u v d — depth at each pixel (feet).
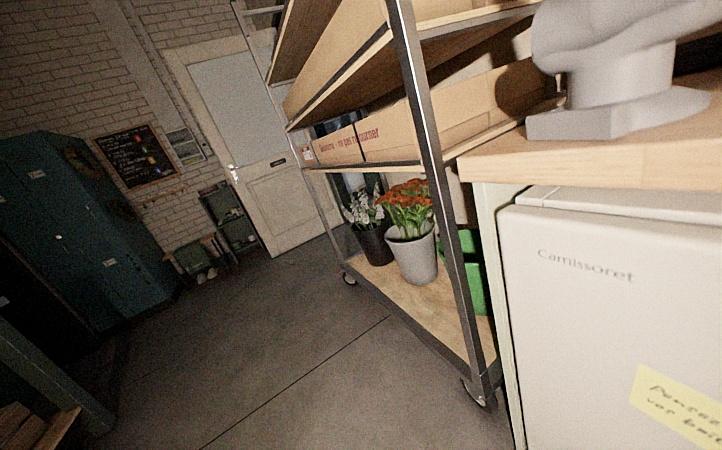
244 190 7.590
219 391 3.924
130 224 7.489
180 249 8.187
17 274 5.800
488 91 1.741
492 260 1.234
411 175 4.607
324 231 8.925
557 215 0.855
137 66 7.446
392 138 1.729
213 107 6.879
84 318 6.827
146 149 7.937
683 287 0.623
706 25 0.551
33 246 6.039
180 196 8.692
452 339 2.710
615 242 0.706
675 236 0.610
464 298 1.757
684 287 0.622
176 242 8.900
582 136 0.718
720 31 0.914
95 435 3.892
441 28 1.374
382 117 1.721
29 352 3.428
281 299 5.825
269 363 4.102
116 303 6.981
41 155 5.810
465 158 1.017
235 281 7.764
